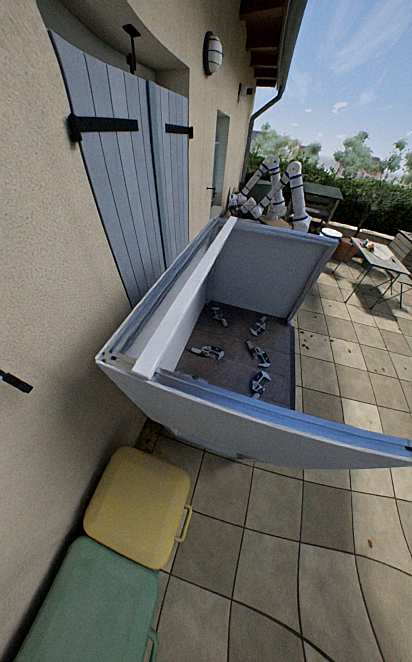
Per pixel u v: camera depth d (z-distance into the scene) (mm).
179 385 298
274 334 1090
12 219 311
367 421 1487
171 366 849
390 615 744
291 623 717
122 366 317
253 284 1070
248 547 947
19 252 346
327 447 260
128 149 557
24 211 329
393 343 2109
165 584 803
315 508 1083
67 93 311
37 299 417
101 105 397
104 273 633
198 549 939
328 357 1964
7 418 381
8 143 251
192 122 908
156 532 630
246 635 693
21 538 425
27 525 444
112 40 450
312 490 1163
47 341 471
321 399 1642
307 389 1711
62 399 564
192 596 772
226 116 1550
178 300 416
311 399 1643
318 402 1623
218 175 2011
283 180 1753
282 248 859
